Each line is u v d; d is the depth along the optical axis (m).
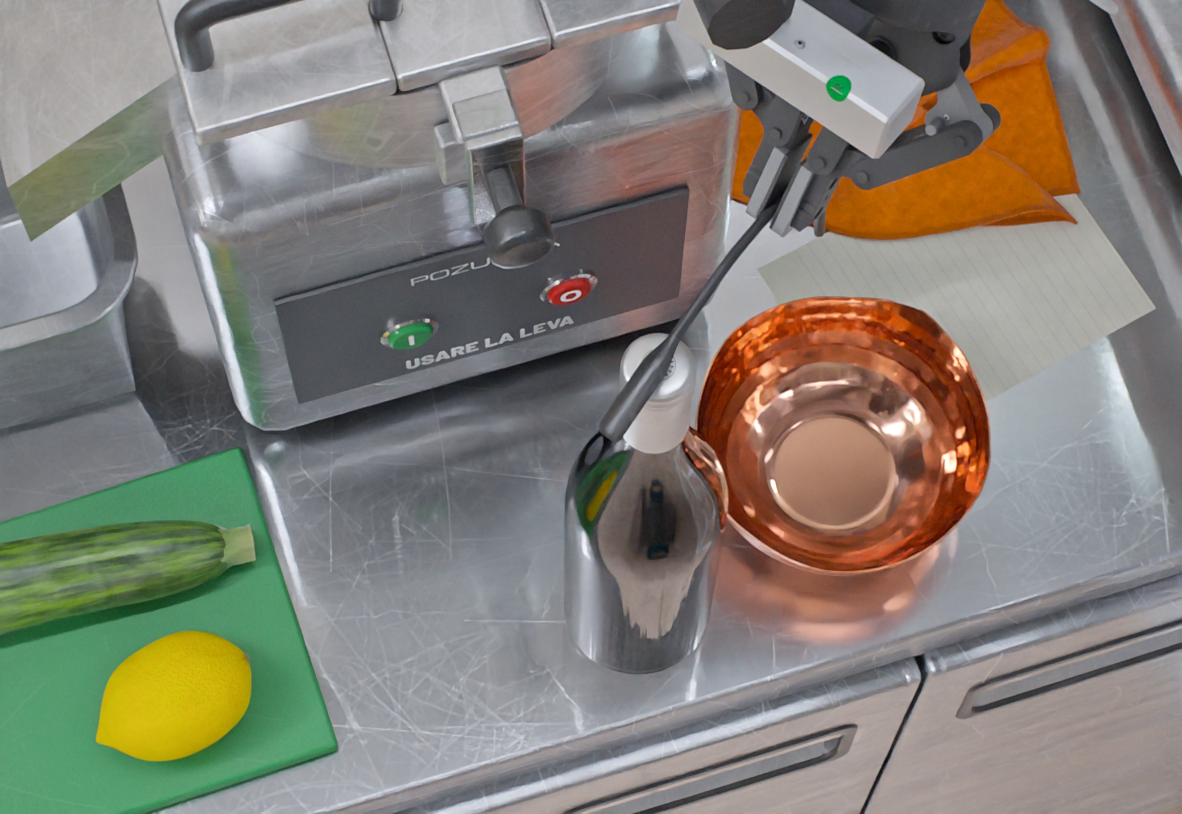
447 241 1.203
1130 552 1.363
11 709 1.311
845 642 1.343
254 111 1.059
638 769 1.368
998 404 1.393
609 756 1.363
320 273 1.192
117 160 1.160
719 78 1.162
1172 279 1.422
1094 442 1.386
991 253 1.426
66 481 1.370
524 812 1.378
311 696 1.316
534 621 1.345
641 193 1.219
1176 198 1.441
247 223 1.137
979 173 1.433
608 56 1.138
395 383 1.333
